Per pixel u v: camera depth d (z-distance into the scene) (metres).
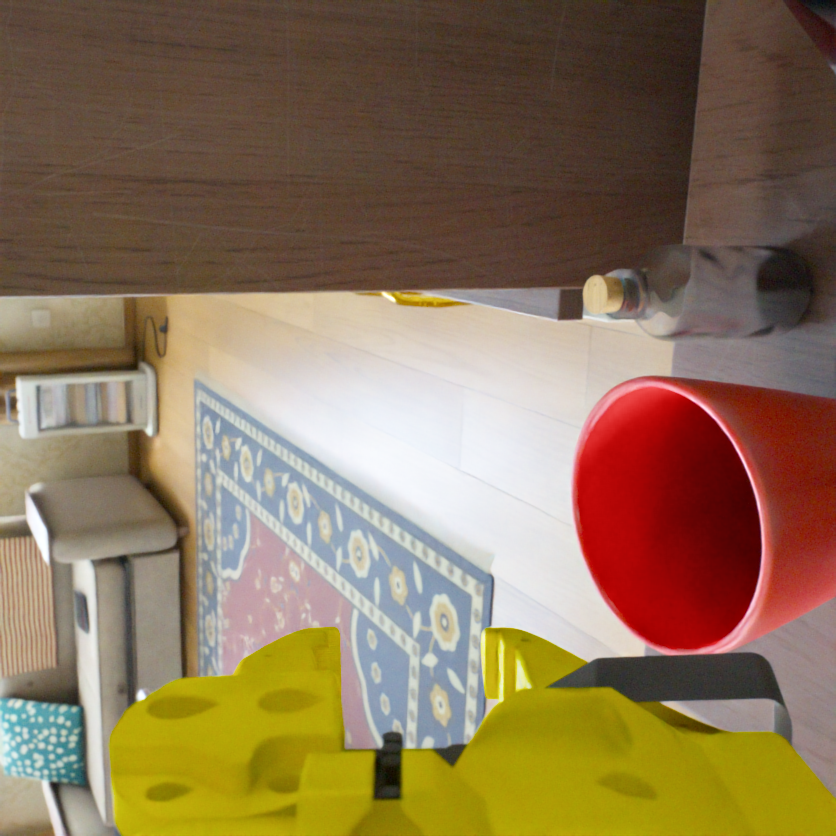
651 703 0.124
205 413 3.961
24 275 0.391
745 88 0.438
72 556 4.072
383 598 2.610
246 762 0.080
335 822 0.068
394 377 2.455
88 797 4.678
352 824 0.068
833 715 0.423
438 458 2.289
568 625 1.888
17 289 0.391
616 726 0.087
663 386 0.359
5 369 4.601
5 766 4.708
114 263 0.406
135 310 4.922
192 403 4.130
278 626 3.377
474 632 2.201
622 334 1.682
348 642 2.846
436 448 2.294
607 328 1.718
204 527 4.108
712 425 0.420
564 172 0.500
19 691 4.717
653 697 0.111
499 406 2.041
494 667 0.160
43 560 4.608
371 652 2.708
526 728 0.086
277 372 3.194
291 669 0.140
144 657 4.330
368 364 2.583
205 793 0.081
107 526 4.153
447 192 0.471
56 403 4.537
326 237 0.447
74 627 4.768
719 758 0.096
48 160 0.386
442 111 0.461
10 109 0.376
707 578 0.413
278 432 3.231
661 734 0.093
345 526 2.796
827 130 0.402
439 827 0.068
